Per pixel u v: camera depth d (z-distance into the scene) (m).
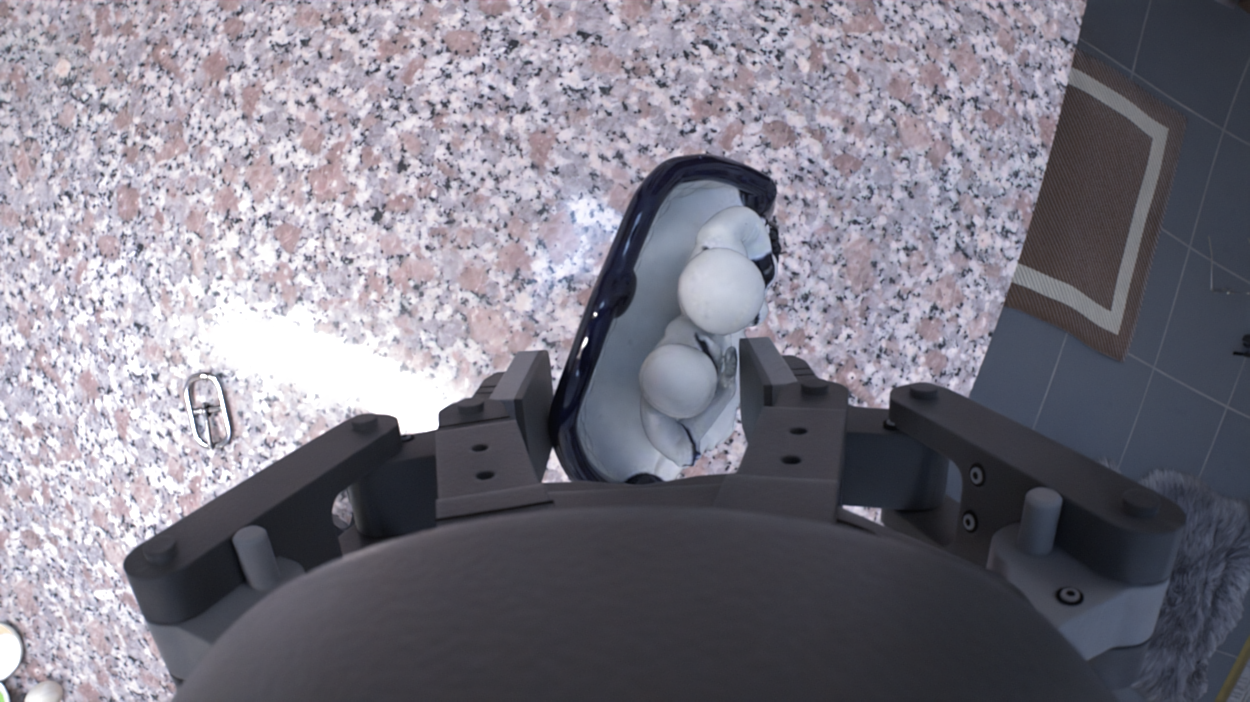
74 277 0.423
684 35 0.419
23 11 0.400
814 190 0.432
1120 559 0.064
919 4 0.419
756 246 0.172
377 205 0.426
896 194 0.433
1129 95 1.202
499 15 0.415
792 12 0.419
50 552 0.446
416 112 0.420
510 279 0.433
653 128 0.425
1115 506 0.068
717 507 0.068
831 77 0.424
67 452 0.437
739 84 0.424
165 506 0.443
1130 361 1.275
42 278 0.422
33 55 0.404
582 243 0.432
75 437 0.436
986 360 1.264
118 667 0.458
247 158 0.420
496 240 0.430
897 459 0.110
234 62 0.412
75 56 0.405
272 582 0.081
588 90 0.422
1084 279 1.245
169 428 0.437
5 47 0.402
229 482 0.442
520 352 0.160
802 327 0.441
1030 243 1.235
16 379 0.430
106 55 0.406
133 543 0.446
